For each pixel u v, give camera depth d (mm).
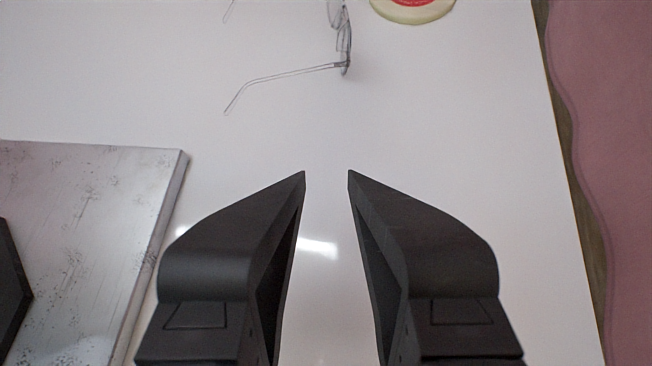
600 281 973
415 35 377
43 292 269
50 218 297
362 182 124
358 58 370
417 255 73
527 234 274
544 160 300
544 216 279
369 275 113
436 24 382
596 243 1019
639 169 228
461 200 291
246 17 413
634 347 210
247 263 72
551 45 341
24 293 261
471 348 64
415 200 103
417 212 94
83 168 316
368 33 385
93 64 400
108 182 308
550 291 254
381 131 327
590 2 280
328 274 273
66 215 297
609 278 252
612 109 255
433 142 317
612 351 228
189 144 339
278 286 109
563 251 266
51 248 284
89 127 359
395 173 307
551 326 244
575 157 294
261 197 108
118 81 385
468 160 306
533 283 258
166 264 72
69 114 370
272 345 101
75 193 305
